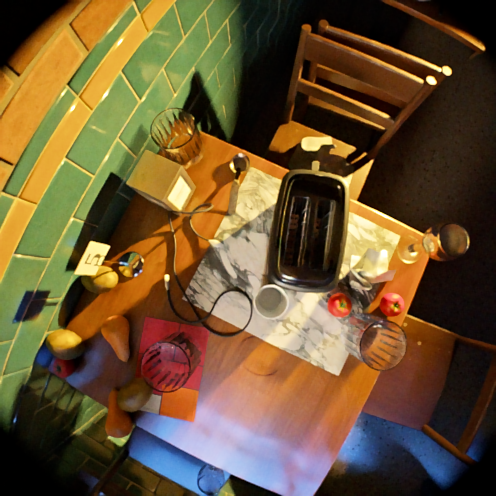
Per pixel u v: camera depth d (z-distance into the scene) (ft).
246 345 2.222
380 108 3.489
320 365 2.189
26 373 1.953
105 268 2.149
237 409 2.158
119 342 2.087
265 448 2.114
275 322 2.237
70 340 2.066
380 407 3.025
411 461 4.284
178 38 1.904
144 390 2.009
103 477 2.467
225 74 2.941
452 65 5.243
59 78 1.213
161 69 1.924
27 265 1.583
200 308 2.264
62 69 1.200
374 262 2.149
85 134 1.574
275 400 2.164
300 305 2.251
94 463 3.070
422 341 3.113
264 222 2.342
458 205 4.848
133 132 2.002
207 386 2.185
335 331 2.221
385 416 3.010
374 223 2.333
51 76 1.164
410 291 2.257
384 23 4.051
